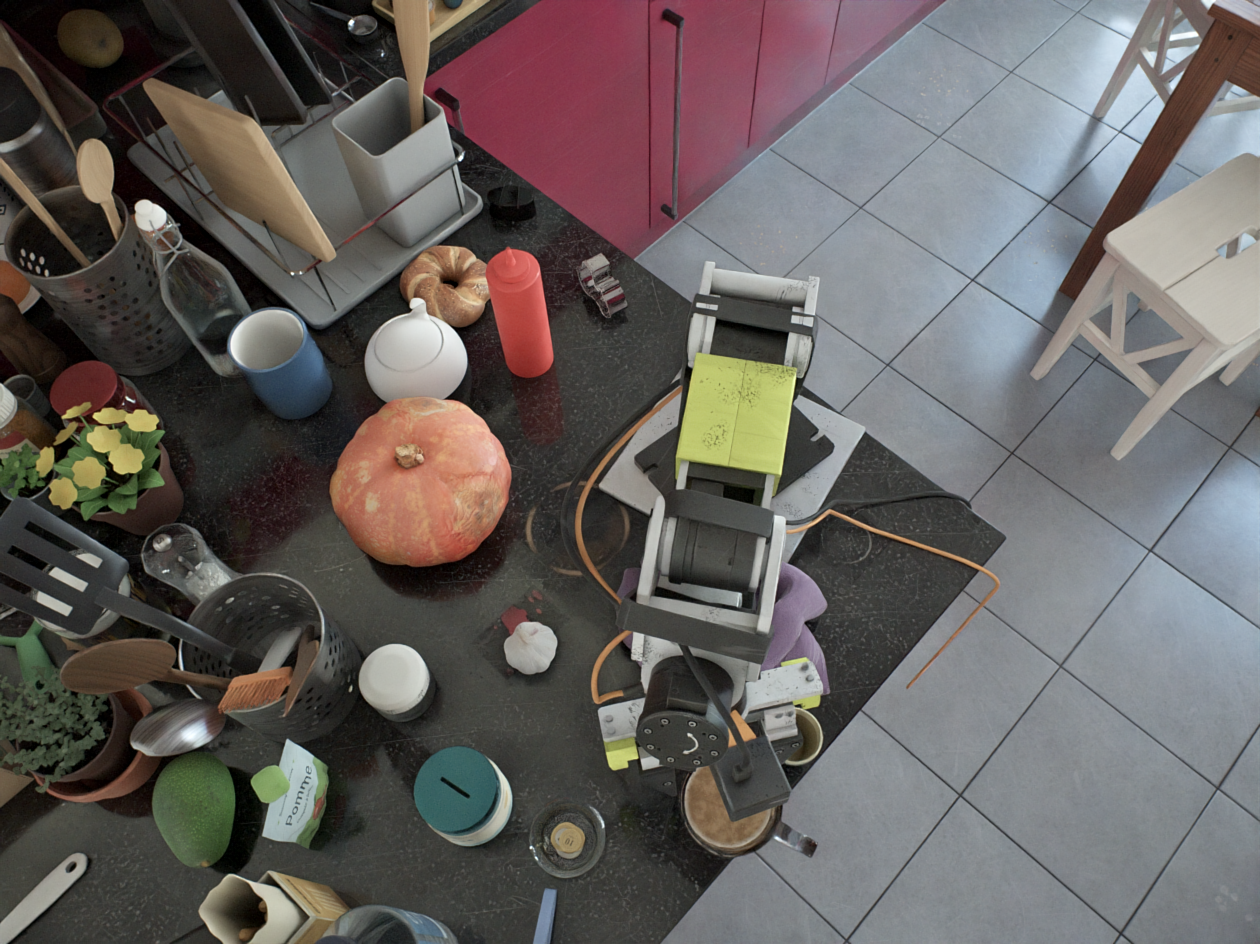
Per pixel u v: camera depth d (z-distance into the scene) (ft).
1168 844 5.592
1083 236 7.675
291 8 4.611
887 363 7.165
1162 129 5.955
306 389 3.411
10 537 2.485
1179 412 6.916
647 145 6.393
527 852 2.845
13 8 4.637
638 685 2.183
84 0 4.676
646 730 1.903
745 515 1.884
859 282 7.513
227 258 3.909
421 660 2.940
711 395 2.011
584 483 3.401
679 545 1.871
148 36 4.421
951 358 7.170
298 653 2.794
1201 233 5.781
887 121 8.302
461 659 3.119
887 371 7.129
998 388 7.041
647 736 1.919
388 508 3.024
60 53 4.503
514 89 5.090
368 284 3.814
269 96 3.867
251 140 3.080
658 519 1.898
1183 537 6.471
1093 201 7.840
